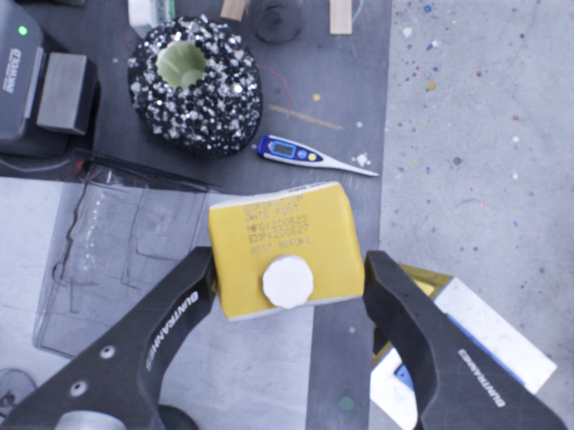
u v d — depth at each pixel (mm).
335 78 342
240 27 351
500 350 711
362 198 328
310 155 321
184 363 314
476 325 718
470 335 707
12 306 325
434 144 1242
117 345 100
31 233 332
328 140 335
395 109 1261
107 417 74
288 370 310
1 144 287
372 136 334
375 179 329
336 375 311
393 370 714
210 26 247
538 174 1218
